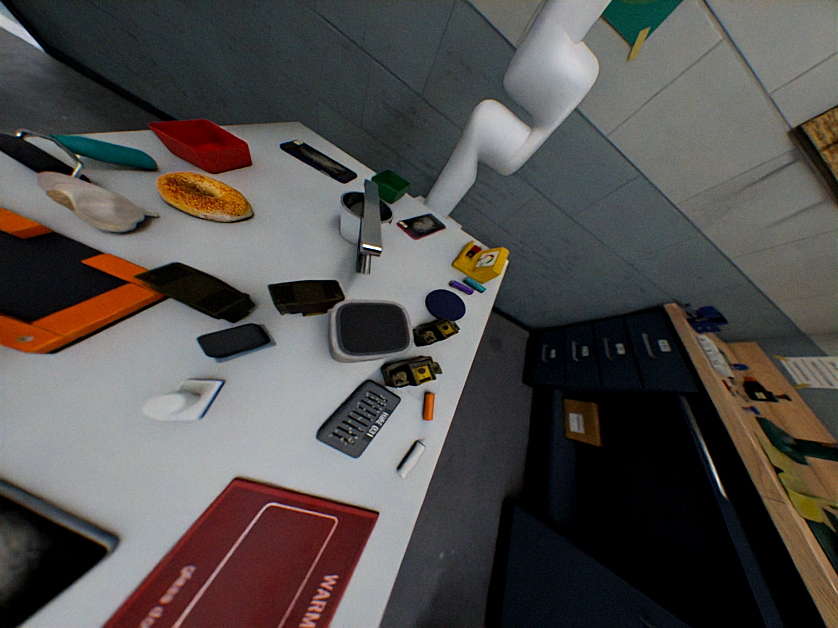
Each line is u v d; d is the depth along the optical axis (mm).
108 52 935
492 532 950
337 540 187
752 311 950
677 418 1037
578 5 256
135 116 1105
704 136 564
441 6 529
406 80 673
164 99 1047
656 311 1140
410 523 219
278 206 329
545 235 976
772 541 500
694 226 747
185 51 823
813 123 484
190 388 185
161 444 170
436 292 389
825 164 529
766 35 425
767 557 493
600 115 595
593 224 859
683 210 718
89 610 129
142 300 193
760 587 477
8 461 139
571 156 696
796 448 684
